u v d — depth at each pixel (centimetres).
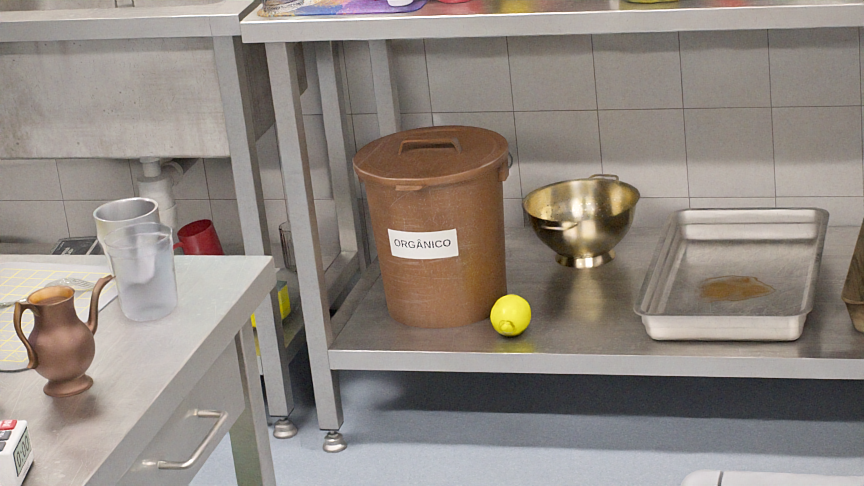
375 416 416.8
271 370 406.6
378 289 420.4
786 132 425.1
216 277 259.9
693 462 385.2
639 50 426.4
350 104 448.1
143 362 238.4
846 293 378.3
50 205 477.6
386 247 397.4
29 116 402.8
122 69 393.6
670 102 429.0
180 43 388.3
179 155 397.8
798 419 396.5
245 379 265.0
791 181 429.0
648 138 433.4
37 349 229.6
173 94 392.8
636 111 431.7
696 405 406.4
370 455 401.5
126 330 247.5
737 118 426.6
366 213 457.3
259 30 370.0
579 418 406.5
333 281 437.5
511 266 424.1
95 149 401.9
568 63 431.5
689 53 423.9
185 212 469.1
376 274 428.1
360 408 420.9
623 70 429.0
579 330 391.8
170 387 233.4
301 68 425.0
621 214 412.5
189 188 466.4
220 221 467.7
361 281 425.5
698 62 424.1
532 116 438.2
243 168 390.8
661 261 406.2
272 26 369.0
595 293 407.0
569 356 382.8
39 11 392.4
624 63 428.3
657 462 386.7
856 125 420.7
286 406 409.1
